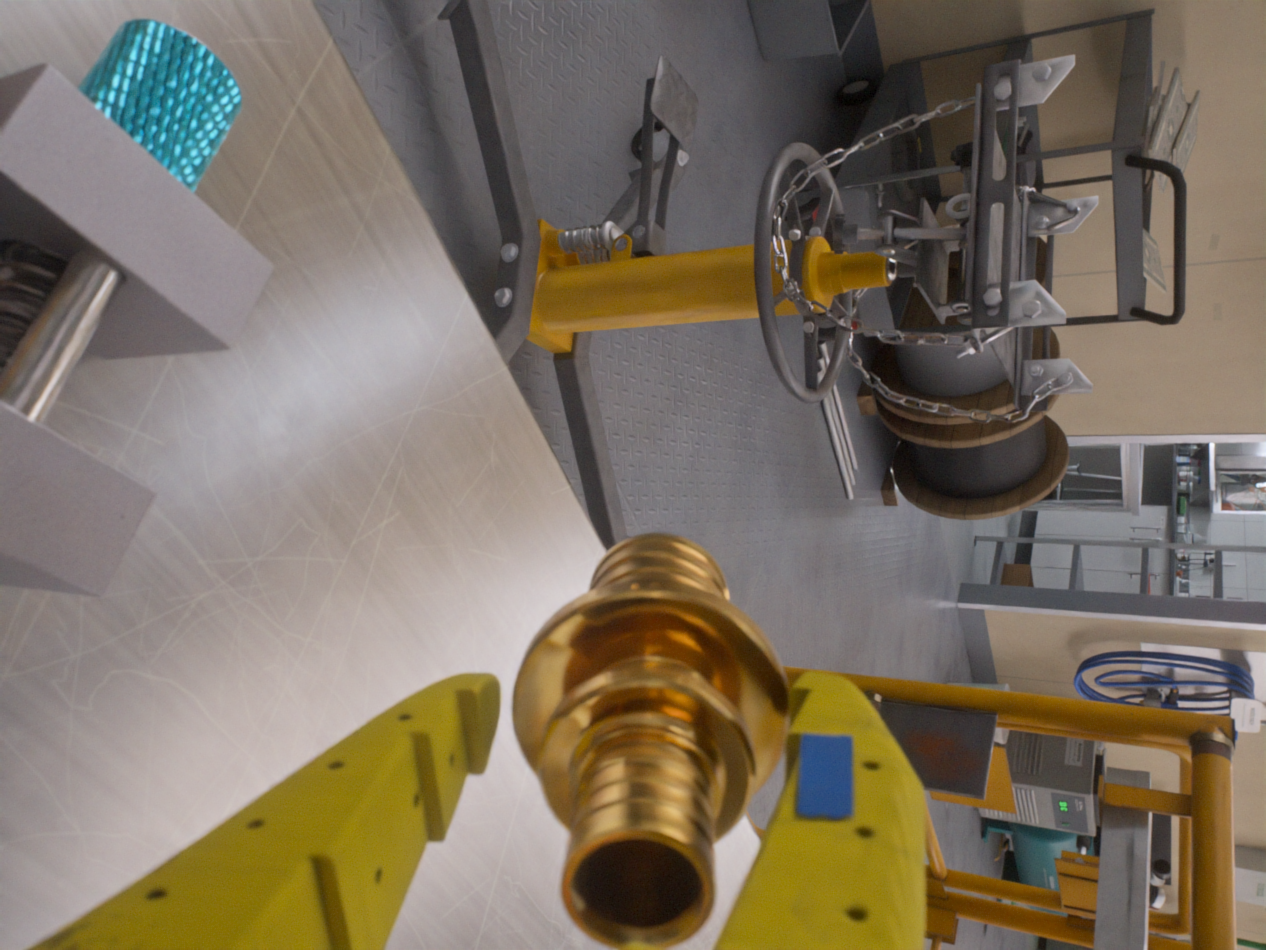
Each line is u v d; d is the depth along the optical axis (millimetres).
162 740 157
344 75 189
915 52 2890
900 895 73
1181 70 2664
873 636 3356
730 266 1283
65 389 143
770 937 69
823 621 2887
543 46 1604
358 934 85
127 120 127
